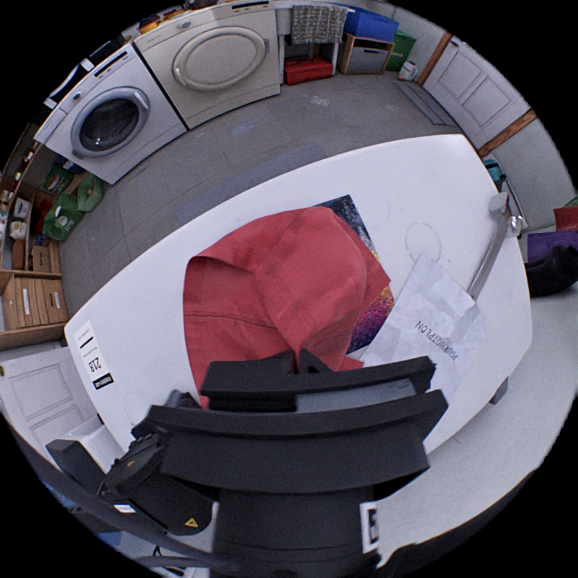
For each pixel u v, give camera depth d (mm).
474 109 714
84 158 684
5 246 462
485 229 242
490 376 242
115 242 1123
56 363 874
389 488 59
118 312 255
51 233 874
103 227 1126
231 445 54
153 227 1116
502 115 442
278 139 1098
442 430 244
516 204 910
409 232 246
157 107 745
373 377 68
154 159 1117
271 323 205
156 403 254
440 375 244
